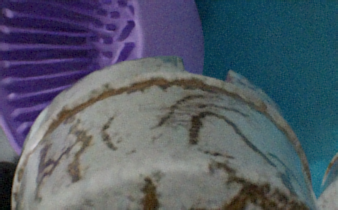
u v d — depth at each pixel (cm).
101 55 30.5
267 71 28.5
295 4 27.1
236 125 13.4
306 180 13.9
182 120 13.0
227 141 12.6
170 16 23.1
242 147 12.6
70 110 14.6
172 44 23.0
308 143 28.8
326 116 28.1
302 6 27.0
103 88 14.5
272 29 27.8
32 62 29.9
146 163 11.8
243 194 11.9
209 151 12.1
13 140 28.0
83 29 30.8
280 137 14.3
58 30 30.3
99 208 11.8
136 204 11.8
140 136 12.6
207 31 29.1
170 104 13.5
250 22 28.1
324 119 28.2
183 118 13.1
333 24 26.7
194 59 24.3
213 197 11.9
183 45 23.5
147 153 12.0
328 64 27.3
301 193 12.6
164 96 13.8
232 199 11.9
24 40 30.2
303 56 27.7
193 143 12.3
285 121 15.3
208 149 12.2
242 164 12.1
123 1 29.8
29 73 30.3
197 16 25.0
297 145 15.4
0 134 36.2
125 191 11.7
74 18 30.4
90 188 11.8
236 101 14.4
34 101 30.1
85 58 30.8
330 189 24.4
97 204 11.8
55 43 30.7
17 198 14.6
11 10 28.9
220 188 11.8
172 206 11.8
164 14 22.9
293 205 12.2
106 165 12.0
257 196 12.0
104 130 13.1
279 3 27.3
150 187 11.7
